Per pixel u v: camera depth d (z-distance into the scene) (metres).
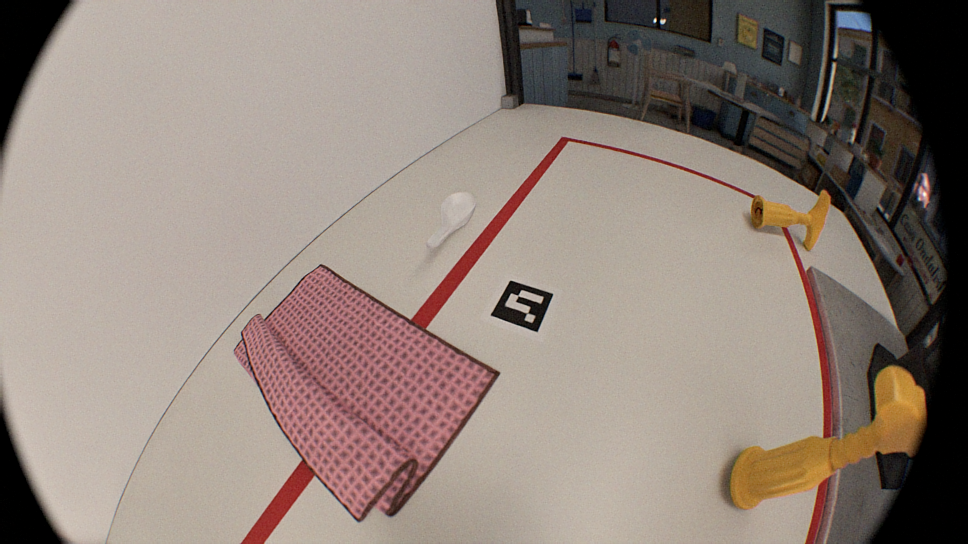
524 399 0.186
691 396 0.156
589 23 2.563
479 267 0.280
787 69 1.099
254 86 0.206
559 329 0.219
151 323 0.175
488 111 0.635
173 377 0.205
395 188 0.426
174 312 0.203
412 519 0.136
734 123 2.041
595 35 2.624
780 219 0.213
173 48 0.097
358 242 0.342
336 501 0.144
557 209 0.328
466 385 0.197
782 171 1.720
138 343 0.158
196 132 0.172
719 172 0.363
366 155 0.394
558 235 0.295
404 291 0.273
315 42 0.238
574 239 0.288
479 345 0.221
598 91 3.307
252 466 0.159
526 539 0.119
